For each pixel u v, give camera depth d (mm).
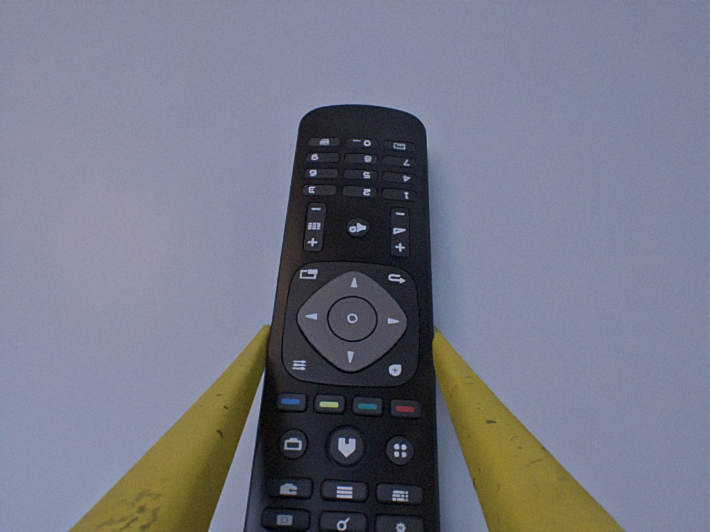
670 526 154
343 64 260
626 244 207
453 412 126
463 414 116
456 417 123
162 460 92
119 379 172
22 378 172
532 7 291
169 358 177
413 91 251
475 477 104
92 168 220
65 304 186
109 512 78
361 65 260
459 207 215
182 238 203
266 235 205
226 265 197
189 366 176
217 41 267
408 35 274
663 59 271
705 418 171
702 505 157
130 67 255
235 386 124
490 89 254
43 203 210
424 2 290
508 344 183
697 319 191
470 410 114
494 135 237
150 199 212
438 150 231
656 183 225
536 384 176
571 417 170
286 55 263
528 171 226
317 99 246
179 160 224
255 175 220
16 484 154
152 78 251
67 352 177
